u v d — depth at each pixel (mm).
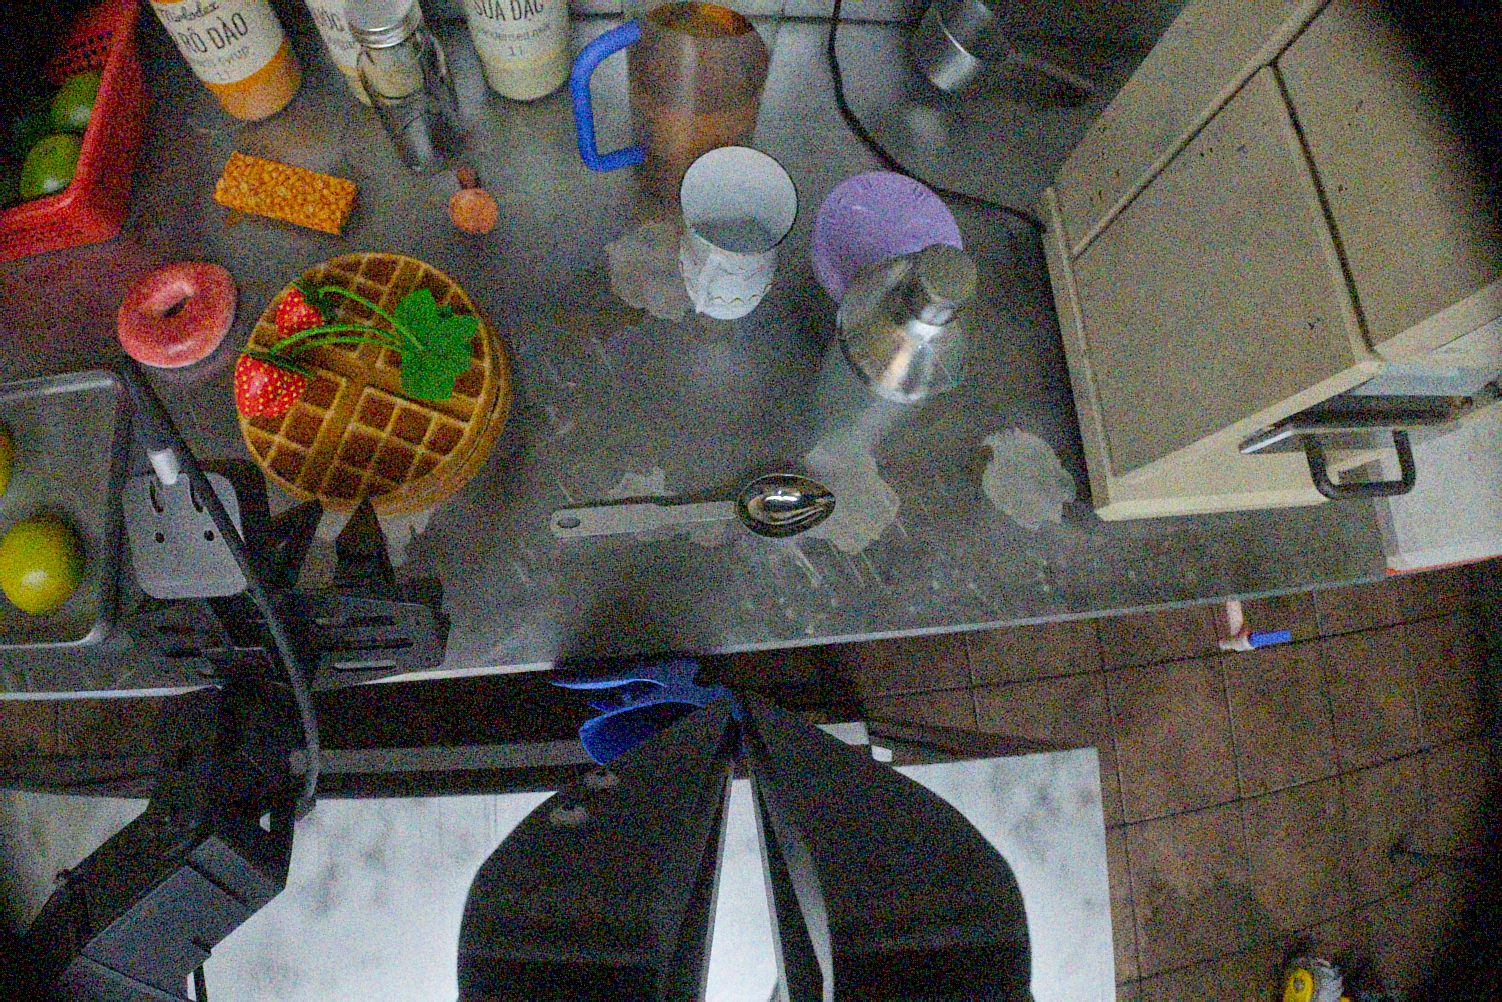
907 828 78
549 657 511
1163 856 1388
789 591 540
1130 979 1331
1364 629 1549
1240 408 405
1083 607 565
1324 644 1524
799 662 1381
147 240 535
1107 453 544
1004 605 558
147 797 544
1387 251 299
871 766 97
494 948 64
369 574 347
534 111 596
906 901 66
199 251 538
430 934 552
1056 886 617
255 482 266
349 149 570
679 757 102
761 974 576
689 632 526
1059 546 573
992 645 1432
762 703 130
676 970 97
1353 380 335
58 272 521
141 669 474
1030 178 641
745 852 594
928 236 535
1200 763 1435
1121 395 518
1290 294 361
